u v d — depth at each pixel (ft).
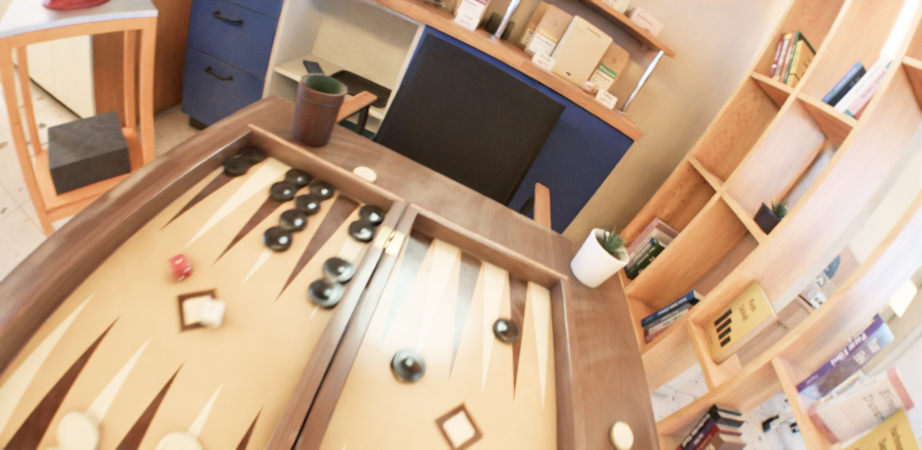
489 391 0.952
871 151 1.558
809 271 3.045
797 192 2.746
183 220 0.885
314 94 1.333
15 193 2.079
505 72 3.198
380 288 0.976
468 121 3.388
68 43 2.464
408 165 1.756
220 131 1.292
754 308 2.238
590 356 1.275
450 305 1.152
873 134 1.489
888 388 0.851
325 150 1.536
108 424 0.412
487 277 1.343
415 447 0.735
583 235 5.678
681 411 2.280
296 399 0.634
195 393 0.582
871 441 0.843
